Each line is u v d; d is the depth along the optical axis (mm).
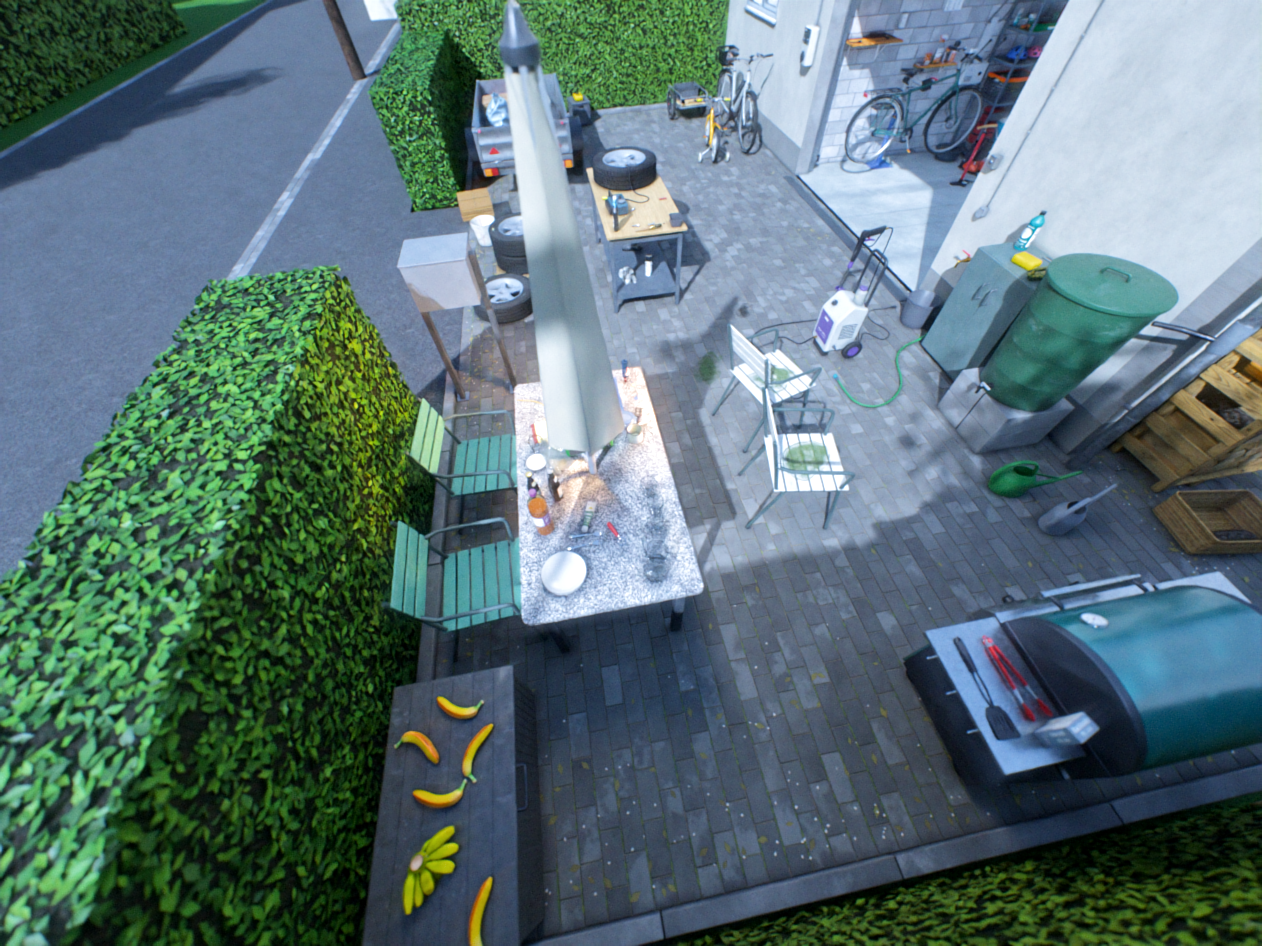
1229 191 2270
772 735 2285
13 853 982
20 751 1099
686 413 3633
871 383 3765
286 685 1579
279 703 1535
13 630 1278
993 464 3227
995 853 1943
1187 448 2821
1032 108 3108
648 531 2168
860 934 1558
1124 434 3142
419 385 3948
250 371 1902
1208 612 1499
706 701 2388
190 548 1402
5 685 1186
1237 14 2152
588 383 1731
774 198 5841
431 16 6802
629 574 2041
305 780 1573
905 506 3049
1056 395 2869
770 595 2717
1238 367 2634
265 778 1429
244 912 1277
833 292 4553
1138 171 2606
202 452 1646
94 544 1425
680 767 2218
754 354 2834
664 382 3858
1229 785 2052
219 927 1206
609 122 7783
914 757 2208
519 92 1093
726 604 2694
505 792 1726
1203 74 2292
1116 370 2873
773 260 4952
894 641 2534
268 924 1335
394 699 1935
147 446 1689
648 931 1840
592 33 7264
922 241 5075
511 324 4429
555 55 7393
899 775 2168
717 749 2258
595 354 1675
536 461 2438
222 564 1404
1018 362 2846
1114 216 2752
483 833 1655
